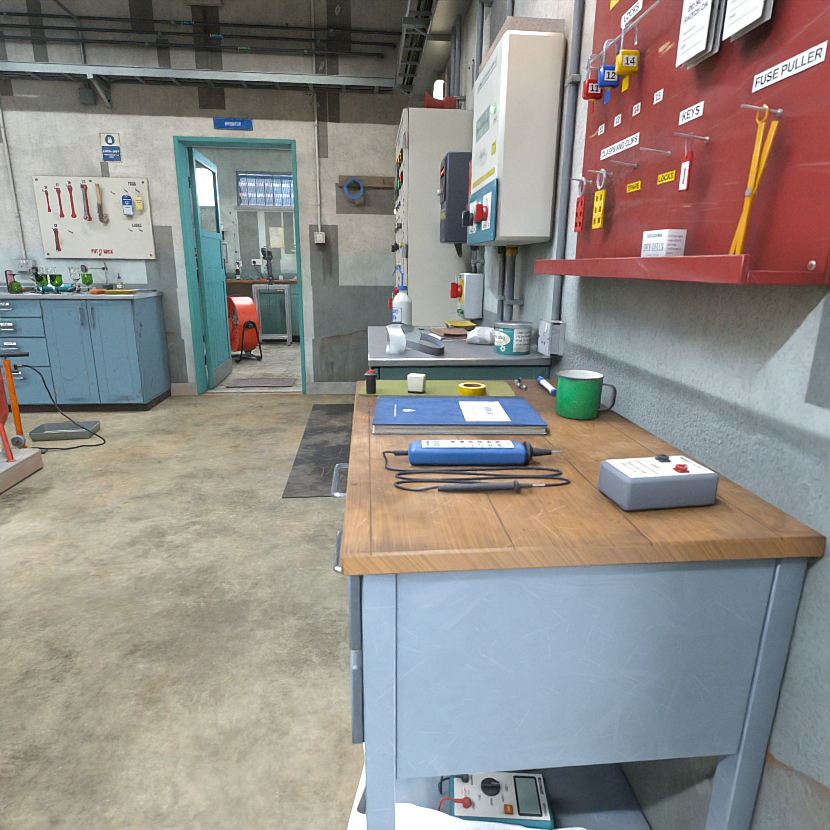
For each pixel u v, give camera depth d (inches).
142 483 114.22
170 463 125.77
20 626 69.12
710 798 31.49
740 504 26.07
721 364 30.01
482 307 91.49
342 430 151.67
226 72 158.03
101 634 67.82
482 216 58.16
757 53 26.18
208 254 197.61
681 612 23.96
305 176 176.16
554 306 54.55
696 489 25.30
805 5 23.30
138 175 171.64
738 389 28.65
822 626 23.51
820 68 22.58
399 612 22.65
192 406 175.85
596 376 41.54
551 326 53.40
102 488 111.46
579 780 41.04
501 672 23.90
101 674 61.25
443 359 56.41
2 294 154.68
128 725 54.55
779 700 26.05
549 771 41.74
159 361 178.64
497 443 31.07
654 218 35.73
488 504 25.75
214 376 200.48
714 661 24.83
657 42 35.09
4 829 44.44
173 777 49.10
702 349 31.69
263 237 326.86
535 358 57.35
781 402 25.68
